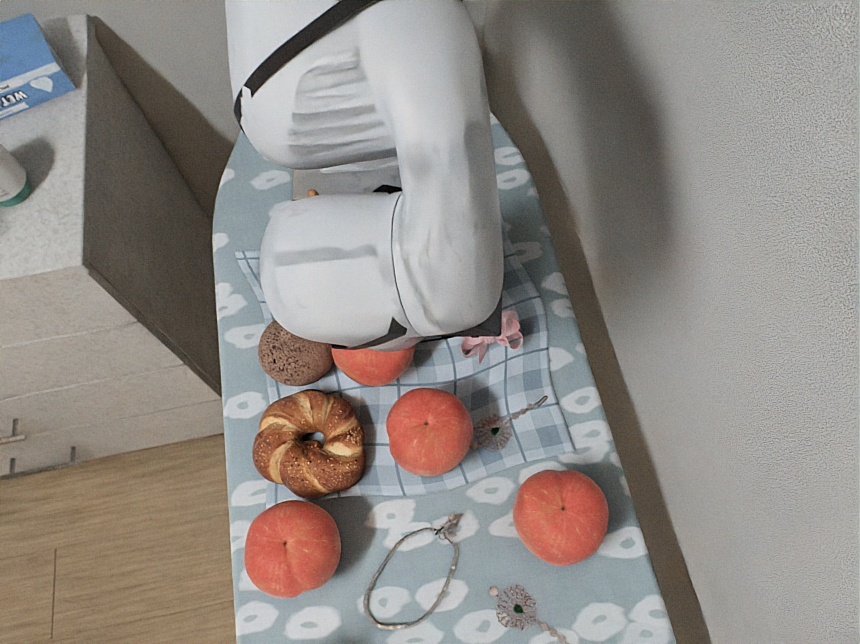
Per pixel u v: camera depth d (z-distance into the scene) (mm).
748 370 471
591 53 664
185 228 1314
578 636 590
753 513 507
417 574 615
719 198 465
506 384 683
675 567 712
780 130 380
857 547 385
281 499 646
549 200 946
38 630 1438
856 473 372
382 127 309
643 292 645
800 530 443
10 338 979
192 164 1357
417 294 309
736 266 460
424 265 303
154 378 1194
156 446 1590
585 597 602
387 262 308
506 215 766
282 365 658
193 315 1259
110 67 1084
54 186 881
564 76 768
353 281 310
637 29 546
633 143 600
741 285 458
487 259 314
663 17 496
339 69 294
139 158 1137
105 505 1539
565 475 582
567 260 908
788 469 444
